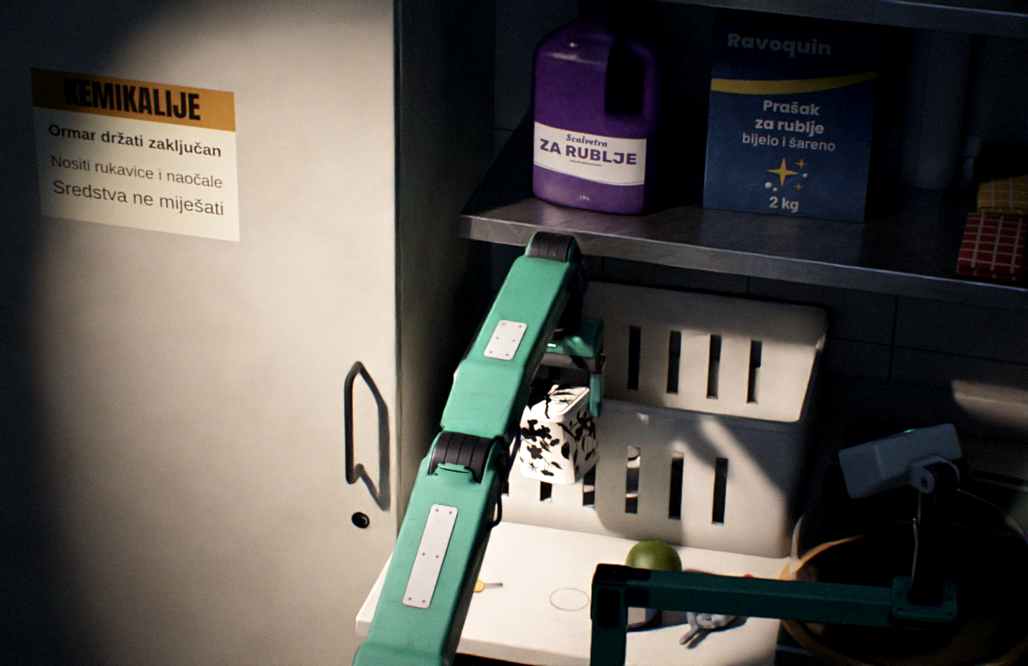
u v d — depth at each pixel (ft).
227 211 9.948
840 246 9.849
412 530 8.565
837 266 9.714
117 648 11.162
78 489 10.797
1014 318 10.947
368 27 9.414
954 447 7.488
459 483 8.621
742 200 10.083
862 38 9.664
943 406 11.163
